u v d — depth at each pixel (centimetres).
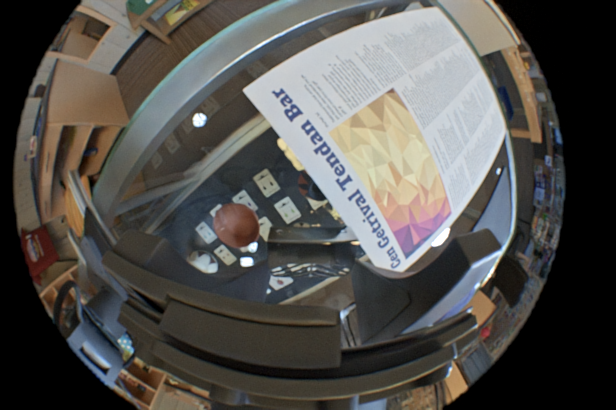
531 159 97.6
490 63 58.2
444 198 13.7
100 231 12.3
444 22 10.0
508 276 51.5
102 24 32.5
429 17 10.2
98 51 52.4
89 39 31.9
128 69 95.5
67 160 65.9
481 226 13.8
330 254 12.1
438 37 10.8
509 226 14.1
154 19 76.5
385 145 13.1
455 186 13.5
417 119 12.6
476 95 11.7
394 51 11.7
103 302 9.3
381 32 11.3
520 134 49.0
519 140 96.0
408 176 13.4
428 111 12.5
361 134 13.0
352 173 13.4
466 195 13.6
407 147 13.0
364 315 8.4
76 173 13.2
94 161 98.2
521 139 95.2
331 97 12.6
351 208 13.8
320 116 12.8
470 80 11.4
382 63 12.0
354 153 13.2
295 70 12.3
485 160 12.9
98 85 69.4
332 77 12.3
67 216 50.7
